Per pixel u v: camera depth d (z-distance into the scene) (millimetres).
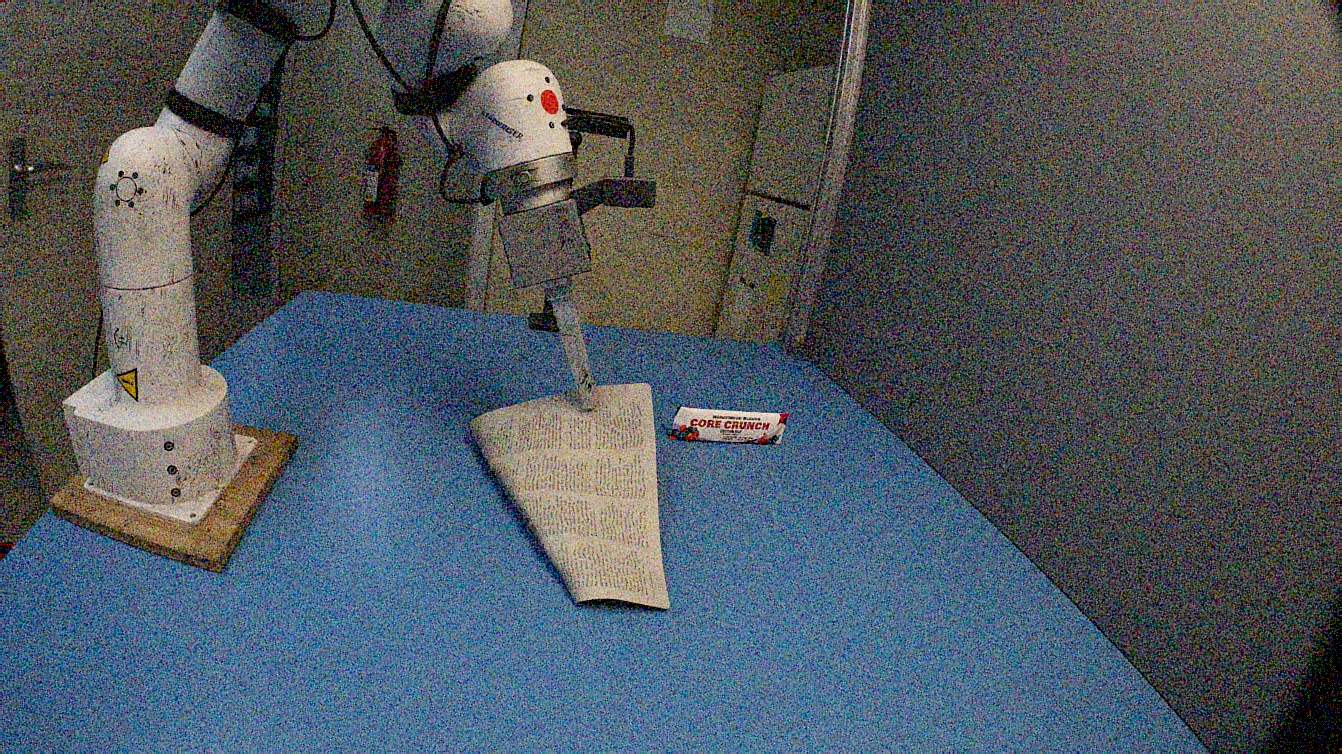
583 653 312
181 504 314
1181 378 290
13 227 599
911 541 466
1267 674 109
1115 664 263
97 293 894
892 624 353
